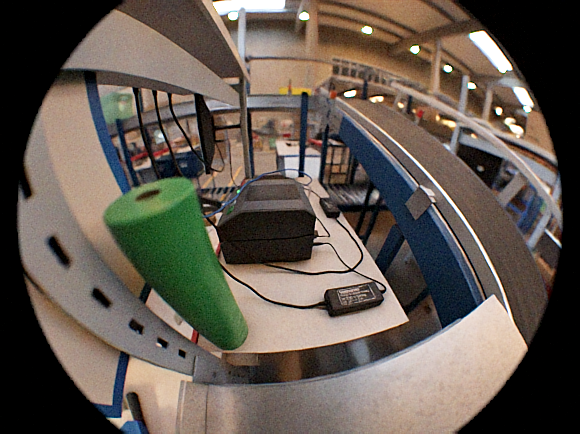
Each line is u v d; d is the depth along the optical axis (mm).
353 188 2332
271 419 106
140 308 107
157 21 127
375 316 291
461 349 87
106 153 105
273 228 360
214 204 1003
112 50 57
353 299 300
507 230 300
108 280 79
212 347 234
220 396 139
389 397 90
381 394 97
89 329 51
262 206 349
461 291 221
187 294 123
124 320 84
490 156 704
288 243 391
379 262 538
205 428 97
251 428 98
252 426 101
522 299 146
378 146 523
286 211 338
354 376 123
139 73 108
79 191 77
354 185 2458
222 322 176
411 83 1572
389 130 663
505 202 387
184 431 74
